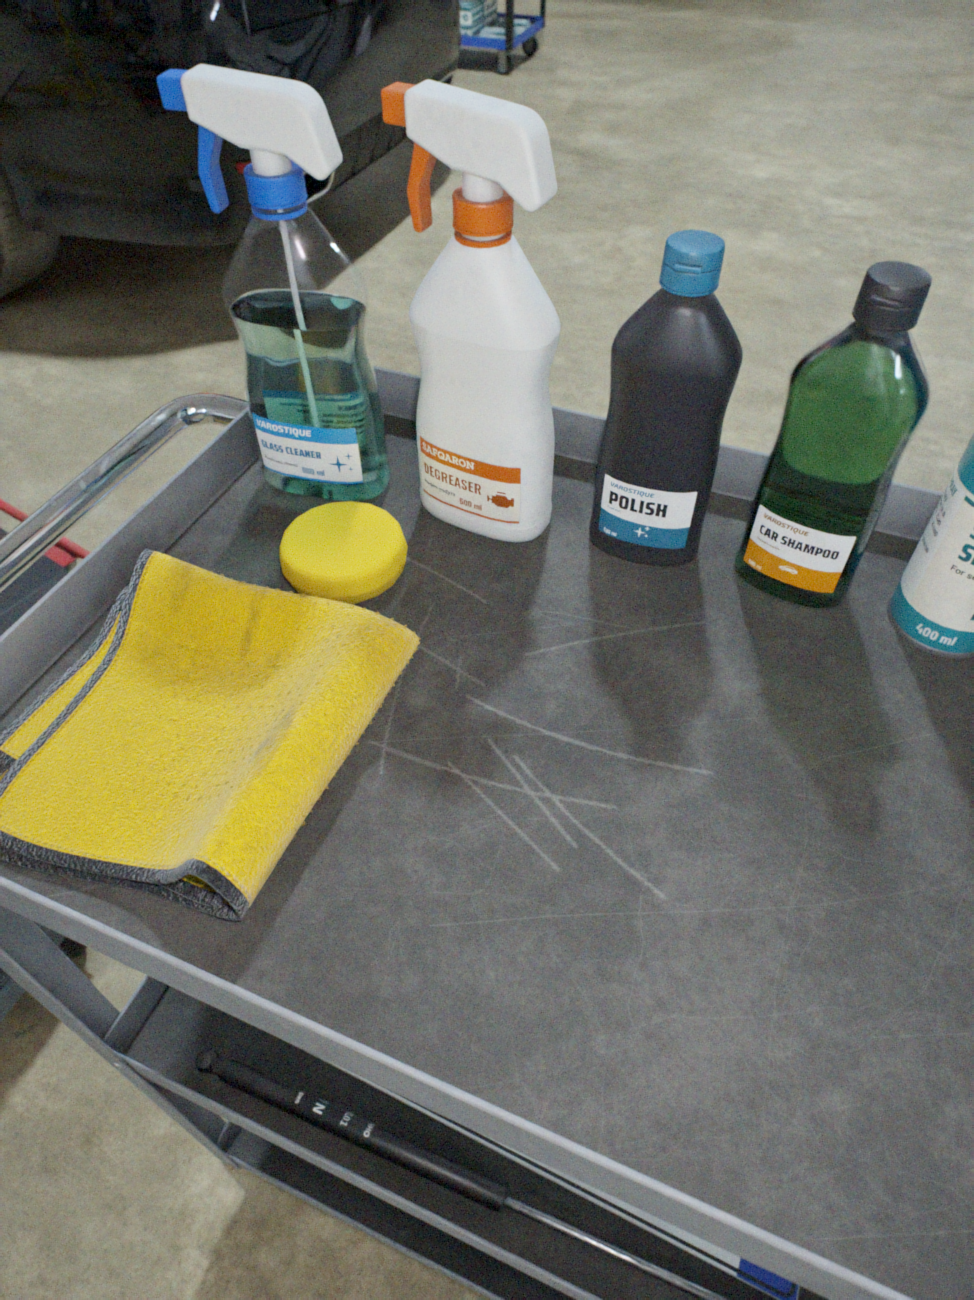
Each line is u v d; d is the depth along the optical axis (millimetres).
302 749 426
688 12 5094
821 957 396
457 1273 938
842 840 436
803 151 3546
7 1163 1121
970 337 2521
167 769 454
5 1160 1123
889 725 484
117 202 2312
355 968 395
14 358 2490
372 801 454
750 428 2220
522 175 423
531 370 494
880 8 5115
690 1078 362
